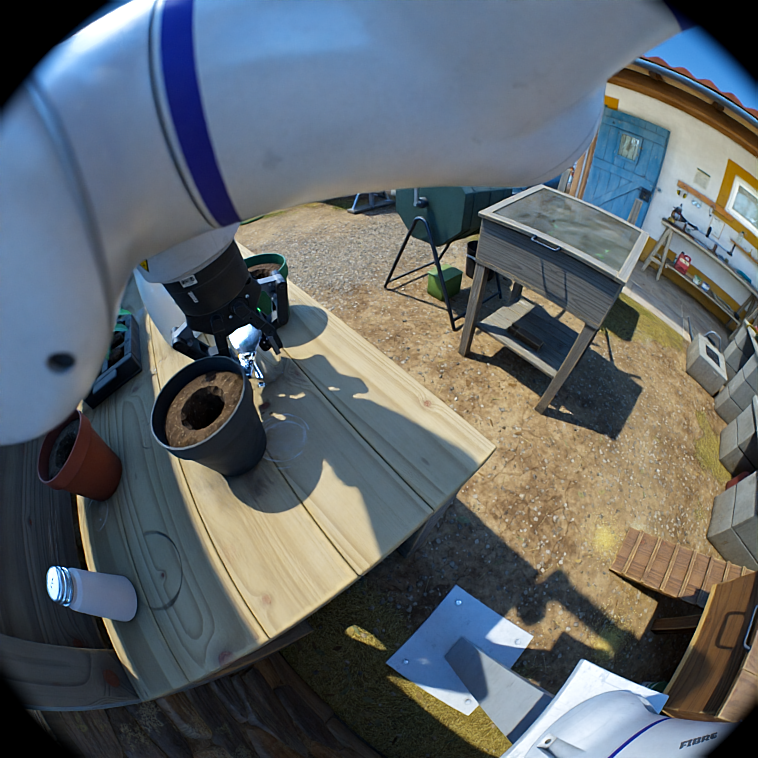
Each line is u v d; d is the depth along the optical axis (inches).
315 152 2.01
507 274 41.38
